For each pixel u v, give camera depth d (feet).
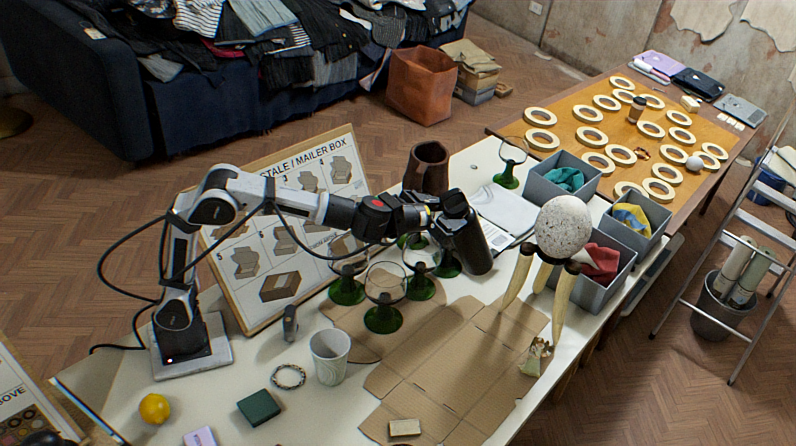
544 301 4.913
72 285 5.534
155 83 6.504
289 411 3.314
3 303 5.080
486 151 6.272
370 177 8.881
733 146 8.861
